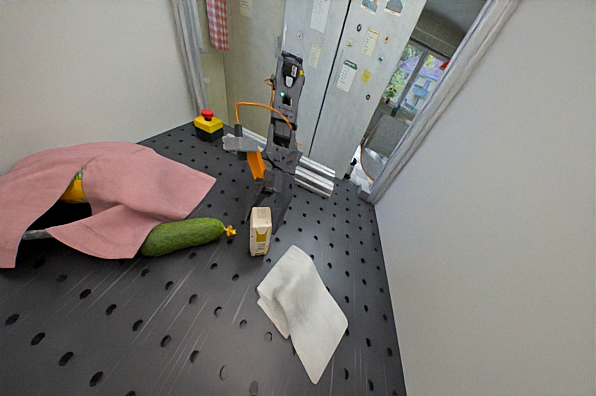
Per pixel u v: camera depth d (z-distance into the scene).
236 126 0.206
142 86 0.382
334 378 0.225
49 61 0.236
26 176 0.195
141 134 0.415
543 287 0.137
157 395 0.167
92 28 0.272
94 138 0.324
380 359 0.257
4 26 0.186
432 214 0.299
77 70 0.271
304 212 0.433
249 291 0.266
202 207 0.345
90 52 0.279
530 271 0.150
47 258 0.207
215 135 0.517
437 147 0.340
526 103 0.194
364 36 1.223
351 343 0.261
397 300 0.318
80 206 0.252
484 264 0.192
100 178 0.226
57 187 0.204
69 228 0.188
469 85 0.299
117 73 0.328
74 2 0.241
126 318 0.198
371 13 1.138
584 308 0.111
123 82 0.343
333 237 0.406
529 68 0.200
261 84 1.691
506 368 0.144
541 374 0.122
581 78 0.146
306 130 1.818
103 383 0.159
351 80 1.416
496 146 0.219
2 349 0.145
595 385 0.094
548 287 0.134
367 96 1.443
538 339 0.130
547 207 0.150
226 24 1.358
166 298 0.225
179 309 0.222
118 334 0.187
